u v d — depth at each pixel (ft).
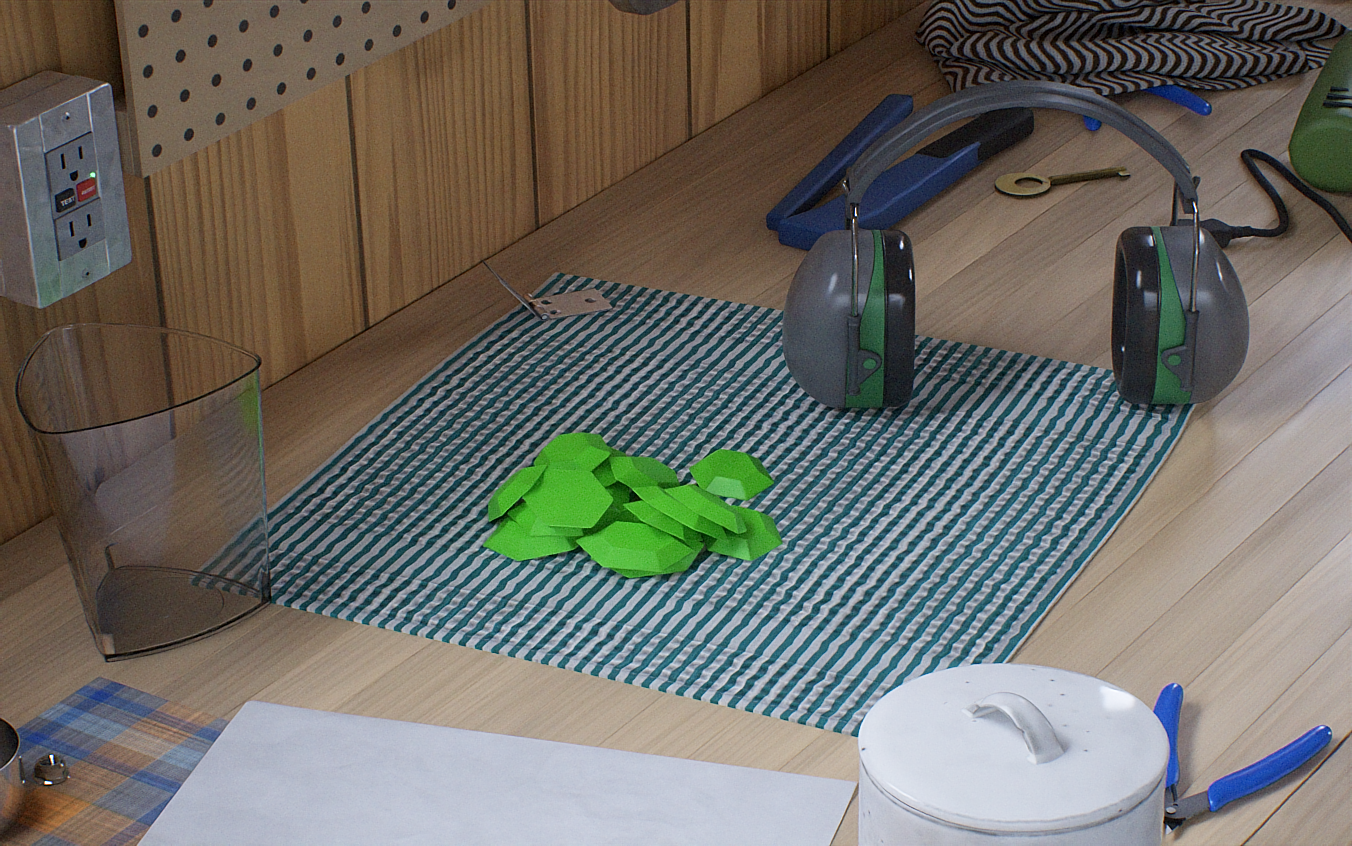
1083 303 6.997
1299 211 7.361
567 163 7.369
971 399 6.632
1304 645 5.864
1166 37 8.031
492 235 7.218
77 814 5.474
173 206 6.341
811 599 6.003
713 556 6.135
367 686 5.796
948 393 6.654
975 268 7.144
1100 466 6.397
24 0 5.855
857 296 6.360
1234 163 7.580
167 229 6.346
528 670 5.832
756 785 5.515
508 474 6.403
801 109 7.872
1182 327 6.415
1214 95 7.907
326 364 6.814
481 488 6.359
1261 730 5.642
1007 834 4.737
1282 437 6.498
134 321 6.348
